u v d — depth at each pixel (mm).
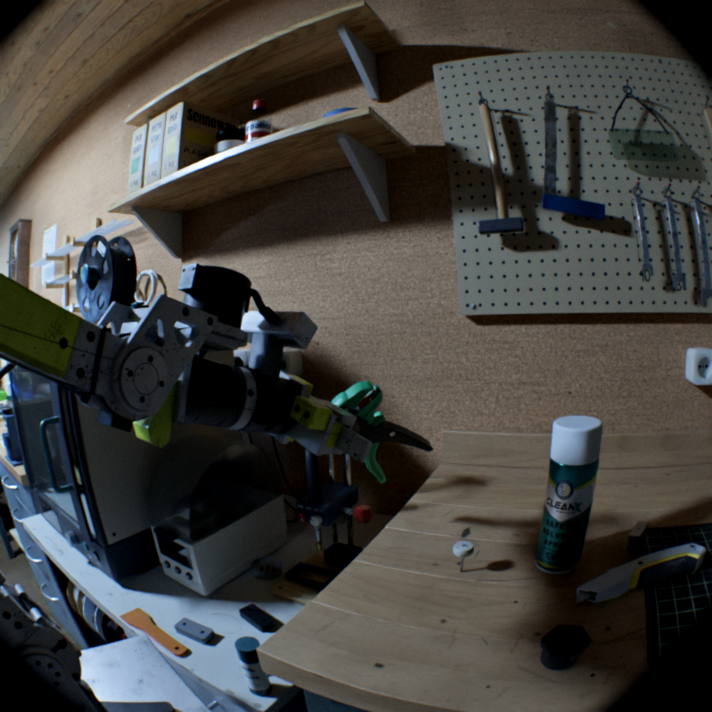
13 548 1567
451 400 843
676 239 539
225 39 1077
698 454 558
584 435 377
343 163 874
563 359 725
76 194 1581
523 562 435
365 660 301
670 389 611
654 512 457
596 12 557
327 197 942
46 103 1416
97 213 1466
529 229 712
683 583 272
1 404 1454
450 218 811
